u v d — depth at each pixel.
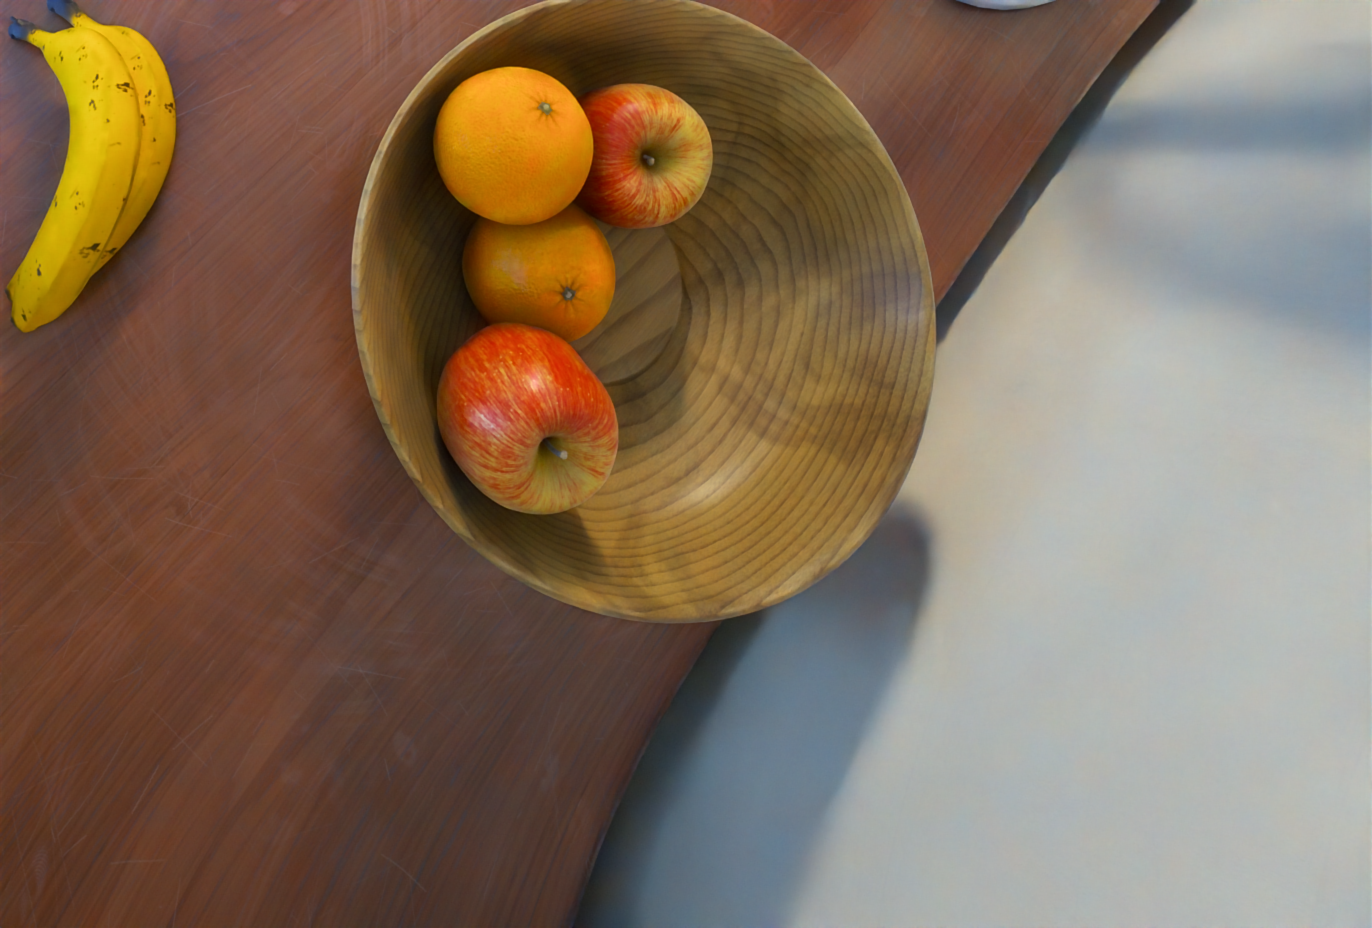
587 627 0.467
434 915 0.430
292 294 0.498
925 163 0.560
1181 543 0.391
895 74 0.574
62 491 0.459
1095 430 0.435
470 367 0.404
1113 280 0.489
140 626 0.446
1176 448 0.413
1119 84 0.609
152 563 0.454
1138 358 0.448
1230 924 0.342
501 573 0.470
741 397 0.474
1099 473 0.421
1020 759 0.379
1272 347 0.425
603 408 0.385
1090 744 0.371
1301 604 0.369
